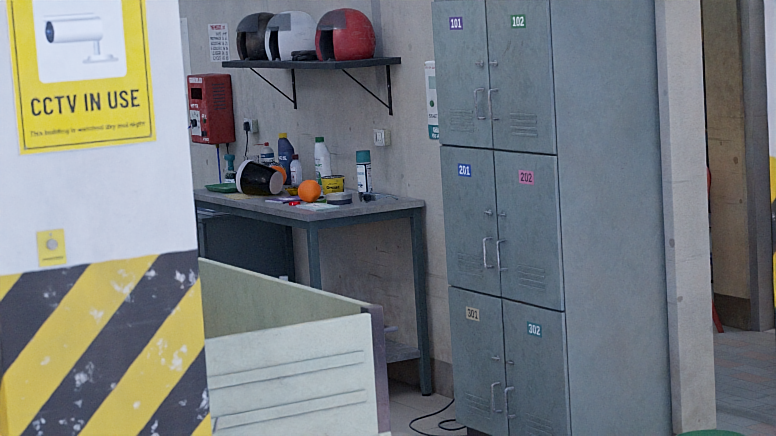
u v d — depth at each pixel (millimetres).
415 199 7220
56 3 3492
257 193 7683
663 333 5832
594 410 5719
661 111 5737
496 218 5911
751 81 8029
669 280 5808
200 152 9376
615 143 5666
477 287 6077
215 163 9207
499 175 5859
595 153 5631
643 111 5710
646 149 5730
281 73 8337
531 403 5852
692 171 5769
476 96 5871
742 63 8066
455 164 6111
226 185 8132
